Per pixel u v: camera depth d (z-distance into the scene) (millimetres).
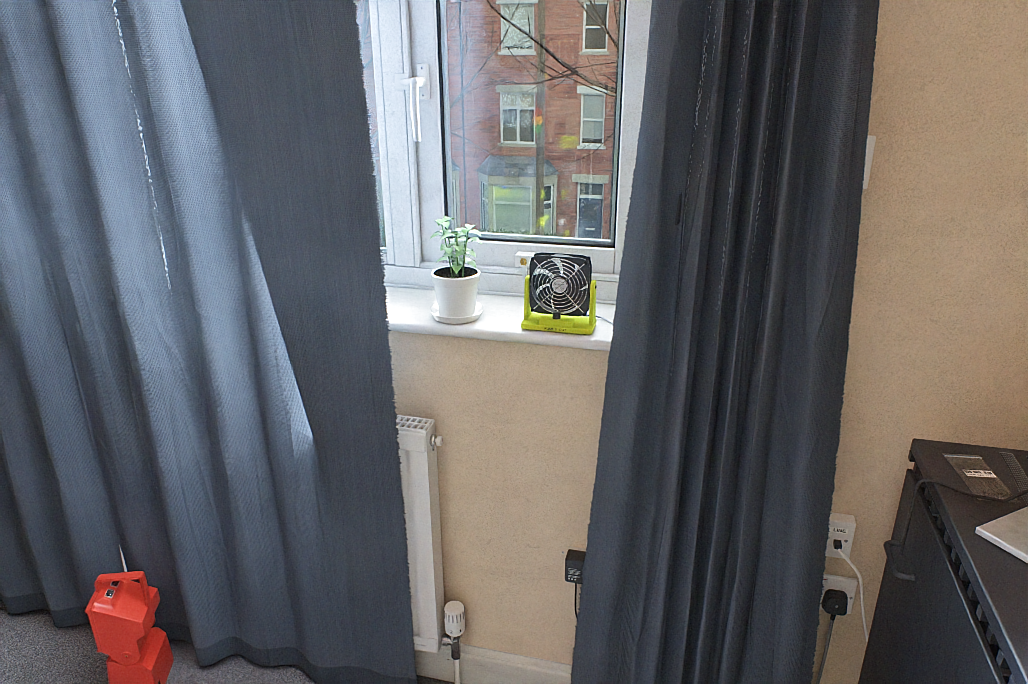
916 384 1340
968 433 1348
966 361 1303
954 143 1185
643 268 1231
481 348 1537
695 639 1572
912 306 1292
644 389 1334
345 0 1219
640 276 1241
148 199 1477
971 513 1093
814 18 1060
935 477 1184
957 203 1215
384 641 1761
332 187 1338
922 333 1305
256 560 1774
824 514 1360
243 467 1671
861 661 1583
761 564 1464
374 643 1775
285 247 1427
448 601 1817
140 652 1794
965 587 1052
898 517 1342
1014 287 1240
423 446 1558
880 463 1411
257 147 1344
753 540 1407
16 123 1494
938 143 1191
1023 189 1184
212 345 1544
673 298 1305
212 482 1736
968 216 1218
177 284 1535
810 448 1283
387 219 1707
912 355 1323
